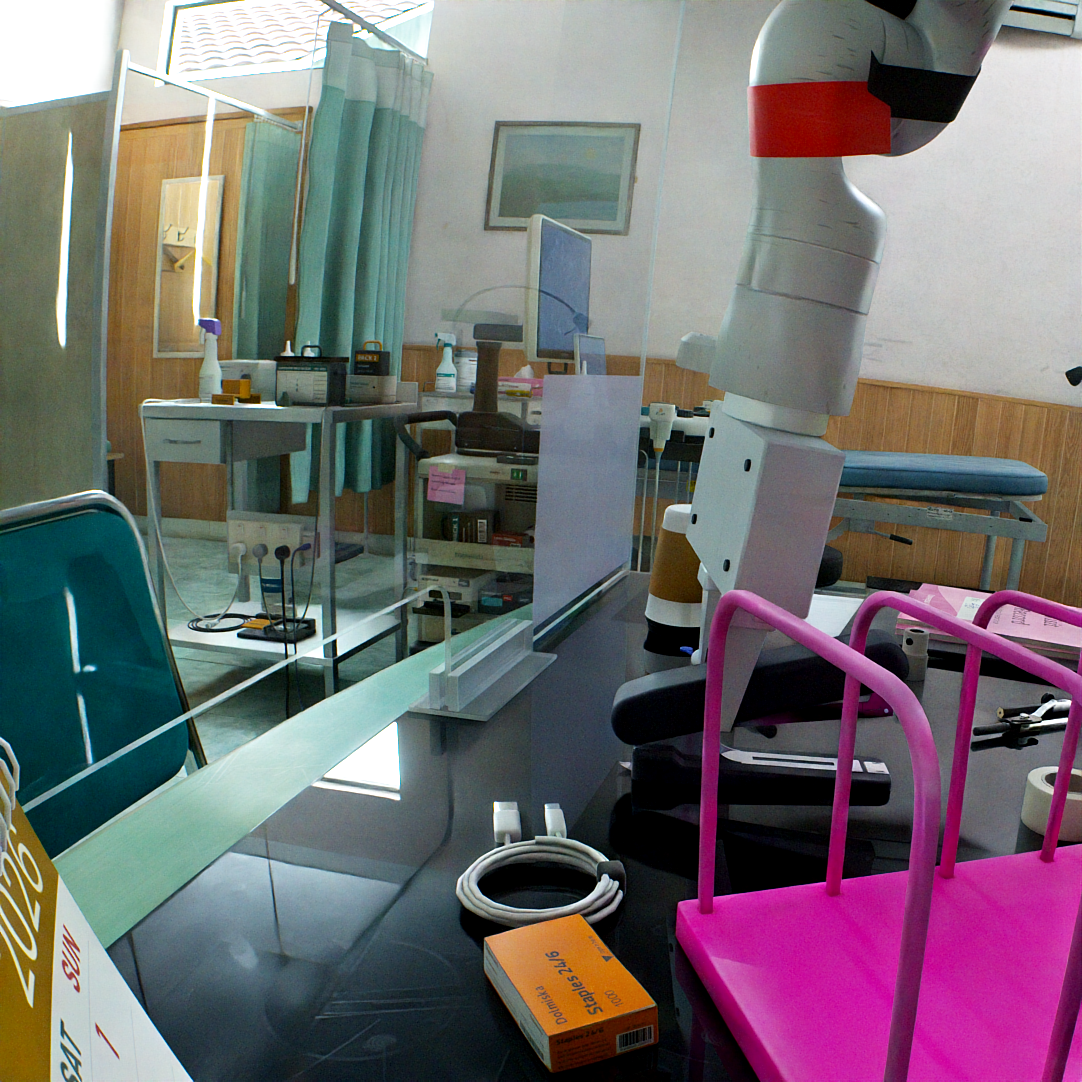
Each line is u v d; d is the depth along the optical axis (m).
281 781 0.498
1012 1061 0.322
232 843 0.427
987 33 0.408
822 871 0.475
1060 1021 0.280
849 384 0.486
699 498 0.556
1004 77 3.841
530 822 0.483
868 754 0.631
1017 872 0.458
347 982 0.335
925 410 4.270
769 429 0.478
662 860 0.465
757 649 0.521
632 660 0.763
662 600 0.823
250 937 0.348
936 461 3.266
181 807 0.450
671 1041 0.337
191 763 1.001
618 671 0.732
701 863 0.387
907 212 4.025
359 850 0.428
